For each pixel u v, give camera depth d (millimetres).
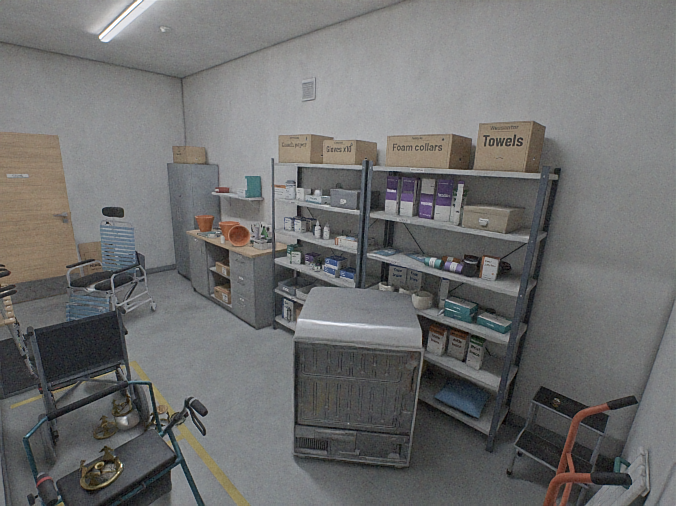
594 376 2038
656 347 1809
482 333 2090
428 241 2678
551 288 2128
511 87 2092
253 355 3196
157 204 5206
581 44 1815
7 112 3728
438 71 2392
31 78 3820
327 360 1877
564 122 1934
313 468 2016
